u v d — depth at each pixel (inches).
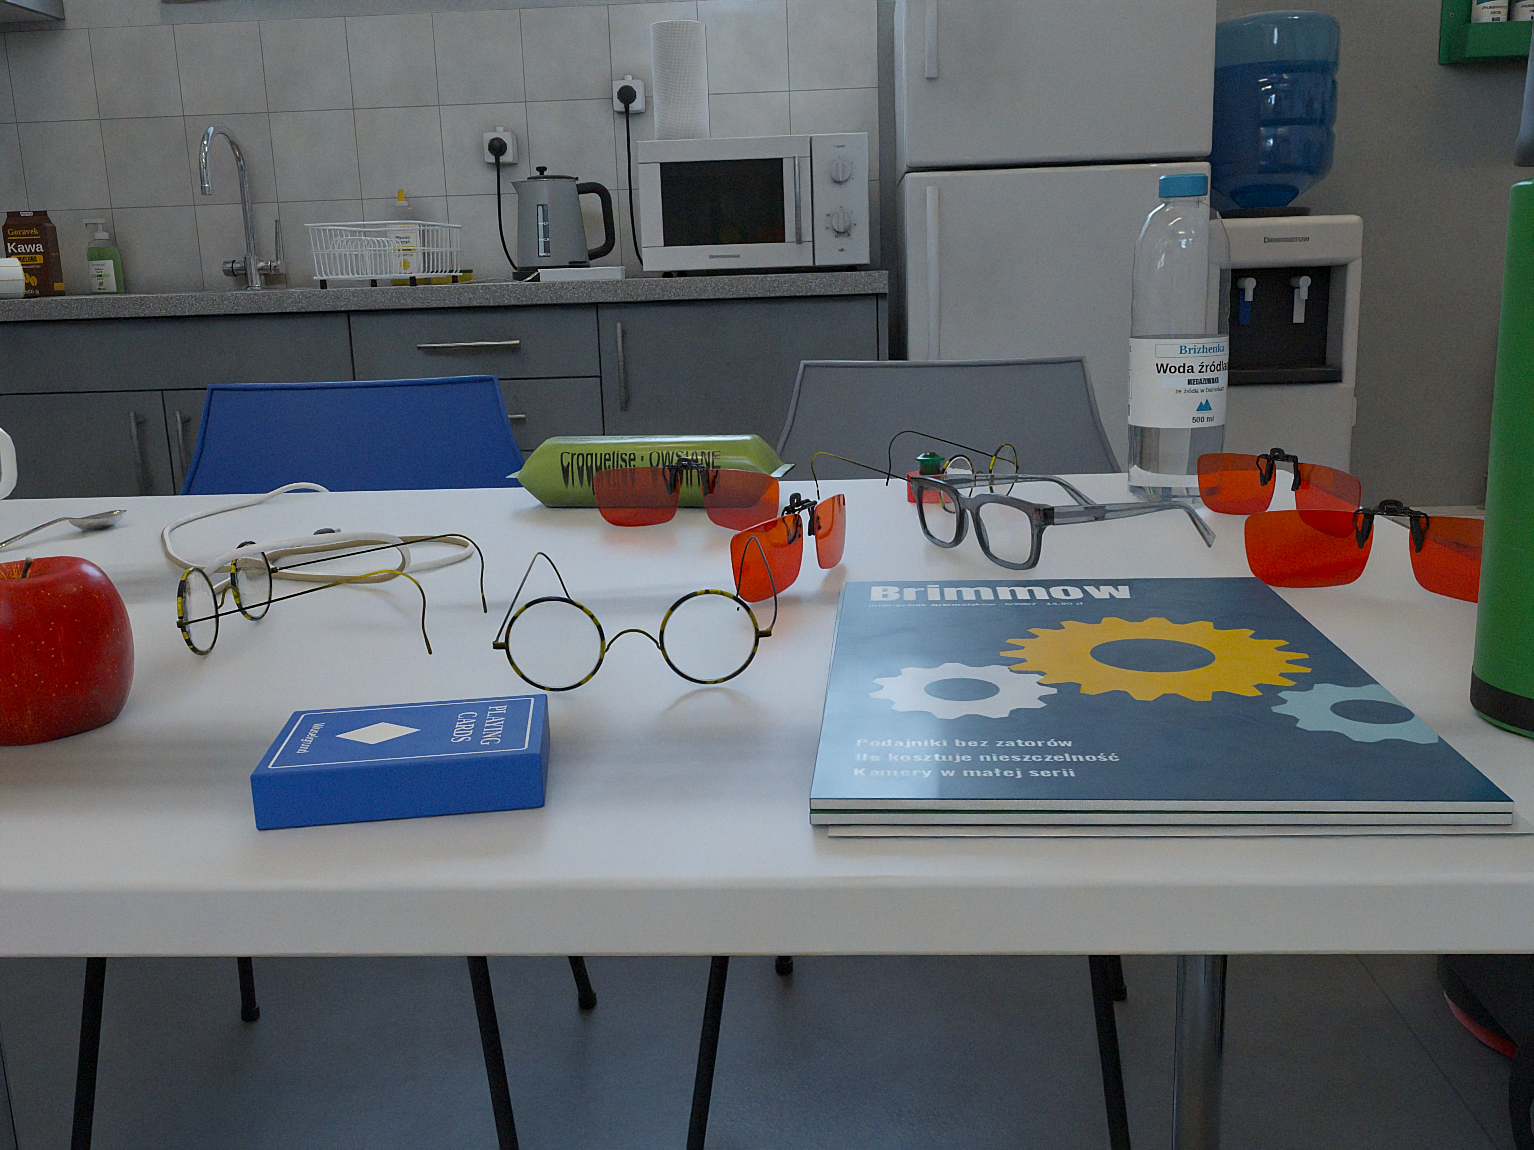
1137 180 96.89
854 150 105.61
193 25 121.90
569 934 15.69
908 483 39.50
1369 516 27.02
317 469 61.87
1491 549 19.30
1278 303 112.12
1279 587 28.06
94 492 108.86
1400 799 16.04
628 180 120.58
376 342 105.05
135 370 106.57
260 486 61.59
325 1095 61.52
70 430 107.89
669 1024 66.39
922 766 17.60
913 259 98.91
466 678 23.57
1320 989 67.59
